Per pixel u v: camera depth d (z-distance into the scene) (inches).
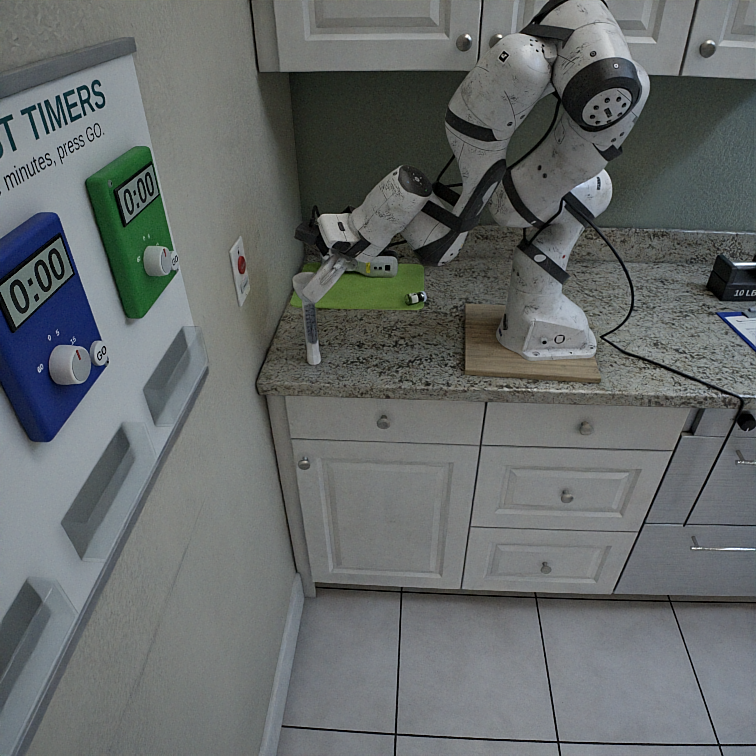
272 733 54.24
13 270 16.11
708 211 61.18
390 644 65.44
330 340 52.19
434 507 57.50
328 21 41.96
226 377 40.35
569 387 46.14
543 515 57.12
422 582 65.61
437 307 56.70
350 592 71.01
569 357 48.31
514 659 63.68
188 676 34.10
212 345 37.32
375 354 50.29
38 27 18.62
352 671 62.94
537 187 39.79
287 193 57.42
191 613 34.55
